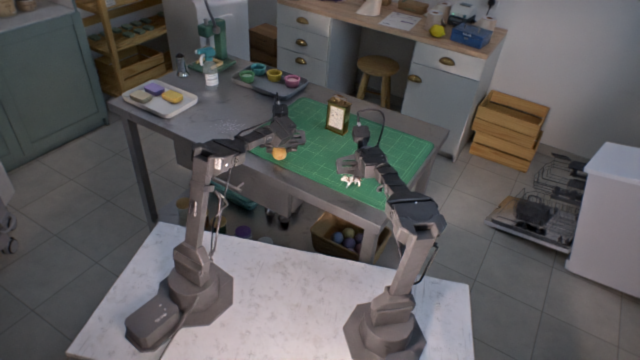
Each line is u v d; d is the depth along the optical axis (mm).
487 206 2737
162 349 1095
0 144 2564
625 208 2025
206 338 1125
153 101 1769
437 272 2303
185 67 1959
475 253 2424
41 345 1868
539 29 2840
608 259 2181
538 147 3222
